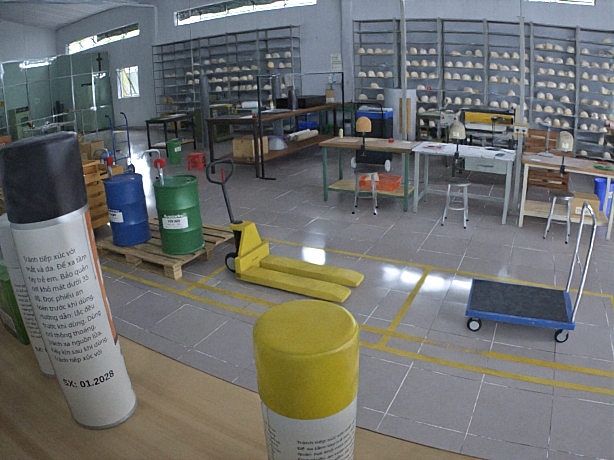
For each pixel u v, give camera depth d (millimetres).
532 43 7815
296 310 215
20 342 430
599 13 7251
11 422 310
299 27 10693
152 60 12852
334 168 7273
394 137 8317
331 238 4348
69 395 306
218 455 300
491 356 2434
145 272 3736
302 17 10680
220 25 11913
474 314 2634
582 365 2217
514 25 8312
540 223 4518
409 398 2170
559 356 2337
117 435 313
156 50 13221
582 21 7499
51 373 375
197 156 7522
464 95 9444
